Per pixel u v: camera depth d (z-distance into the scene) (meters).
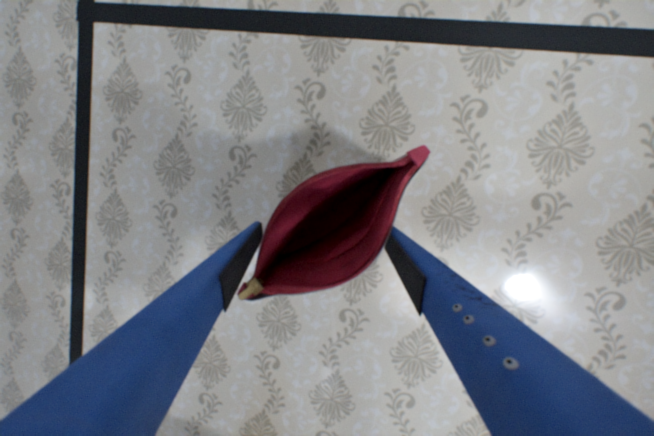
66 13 0.261
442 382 0.231
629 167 0.191
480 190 0.210
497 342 0.058
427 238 0.221
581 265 0.203
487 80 0.202
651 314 0.198
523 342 0.057
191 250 0.263
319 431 0.257
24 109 0.282
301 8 0.221
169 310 0.071
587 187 0.197
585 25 0.187
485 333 0.061
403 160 0.130
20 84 0.279
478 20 0.198
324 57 0.221
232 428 0.275
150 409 0.055
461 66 0.204
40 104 0.277
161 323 0.066
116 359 0.055
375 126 0.219
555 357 0.053
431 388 0.233
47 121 0.278
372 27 0.212
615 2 0.183
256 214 0.246
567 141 0.196
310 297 0.245
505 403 0.051
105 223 0.278
